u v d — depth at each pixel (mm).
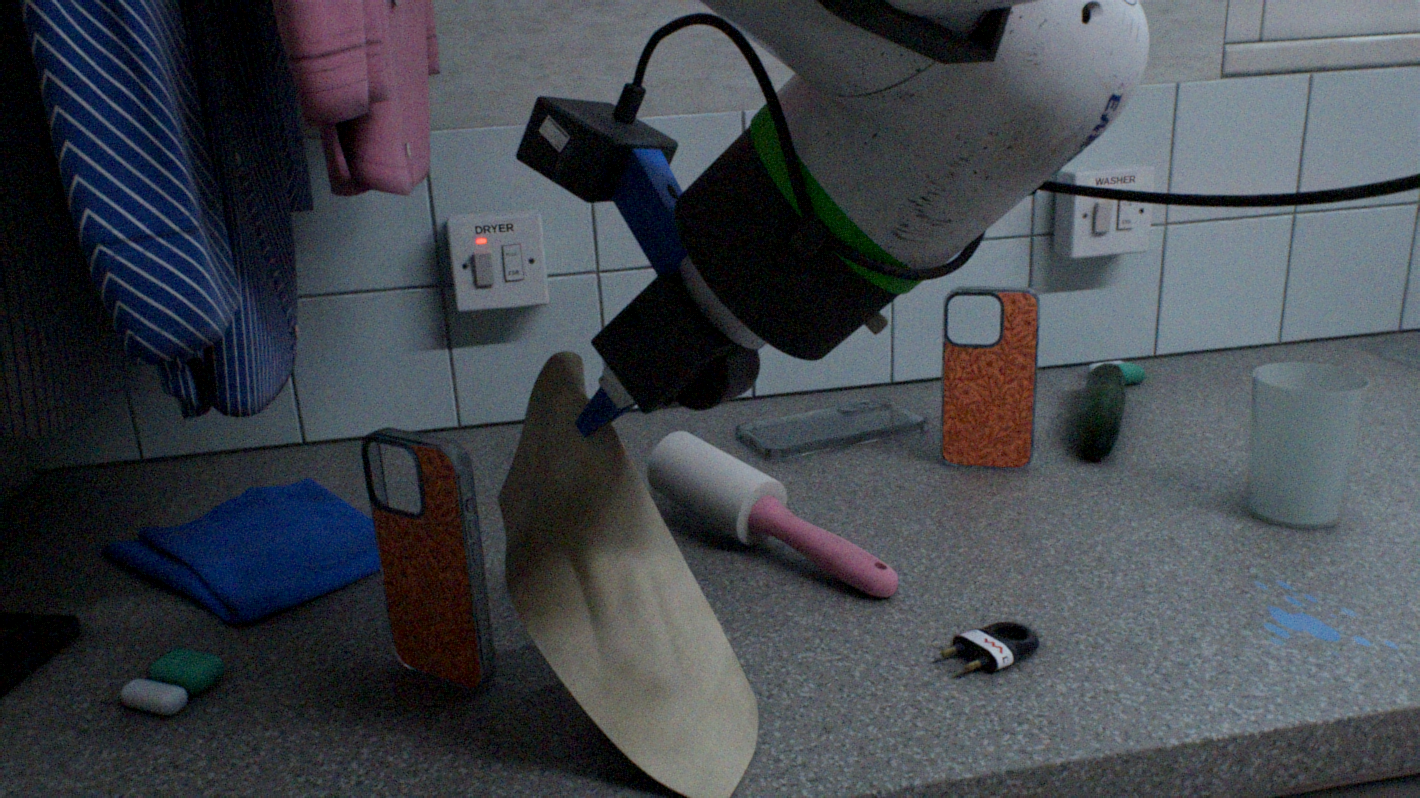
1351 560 742
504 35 997
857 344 1140
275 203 796
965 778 549
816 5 334
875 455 969
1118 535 795
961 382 909
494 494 929
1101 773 563
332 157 568
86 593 793
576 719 613
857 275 452
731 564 784
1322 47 1135
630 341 502
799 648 672
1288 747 579
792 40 366
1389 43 1147
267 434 1066
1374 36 1172
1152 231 1157
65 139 483
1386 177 1183
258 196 769
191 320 533
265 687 661
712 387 510
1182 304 1189
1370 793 650
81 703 655
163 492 973
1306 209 1179
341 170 569
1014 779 554
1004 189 431
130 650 712
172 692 635
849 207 433
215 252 563
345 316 1044
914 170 421
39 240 631
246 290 638
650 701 559
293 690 657
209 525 874
